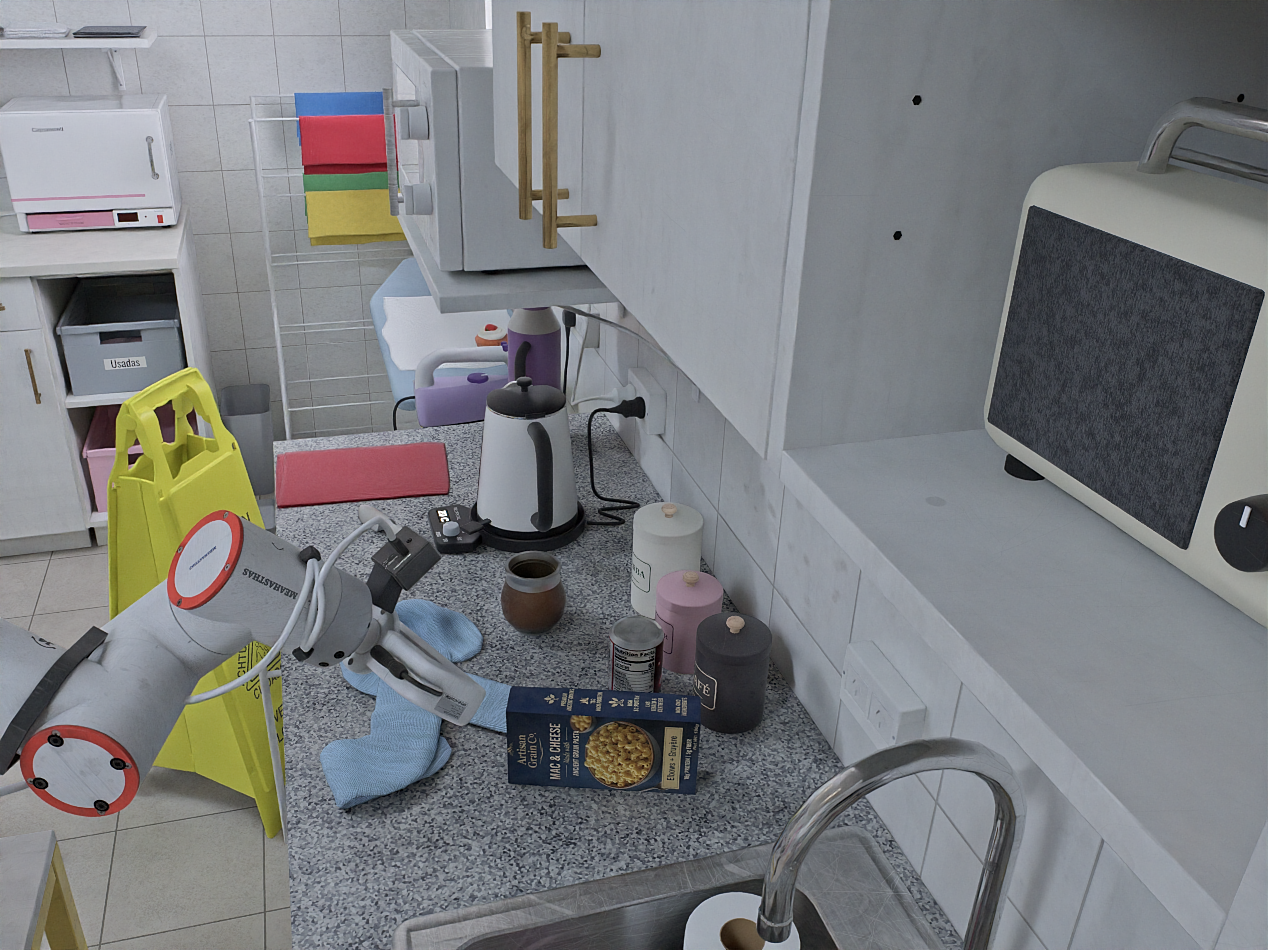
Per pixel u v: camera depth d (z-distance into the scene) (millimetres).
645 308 779
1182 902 328
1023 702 396
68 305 3181
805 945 1105
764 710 1347
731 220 611
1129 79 539
